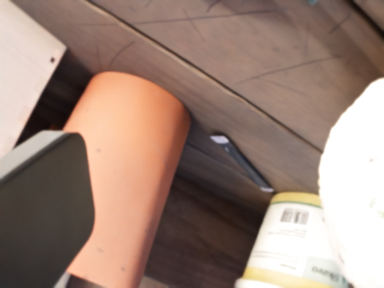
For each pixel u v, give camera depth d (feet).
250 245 1.635
